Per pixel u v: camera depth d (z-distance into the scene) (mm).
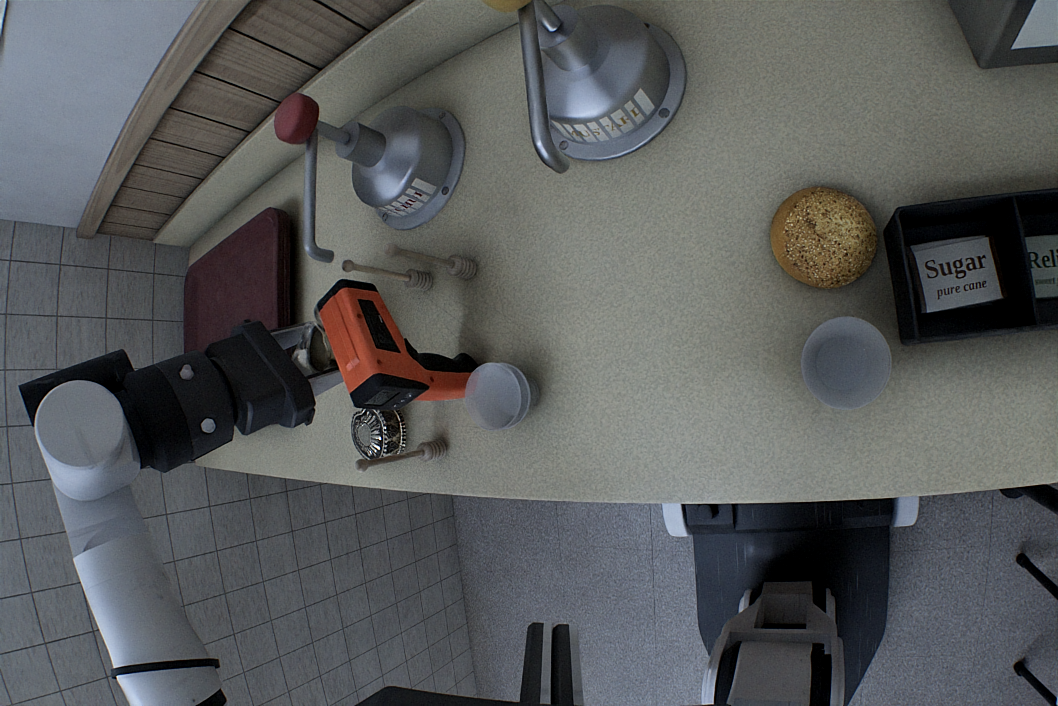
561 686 126
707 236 347
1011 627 749
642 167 372
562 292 415
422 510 1542
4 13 226
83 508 278
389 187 457
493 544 1579
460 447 479
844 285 294
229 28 378
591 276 400
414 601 1453
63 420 228
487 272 458
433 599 1527
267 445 699
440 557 1585
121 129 481
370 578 1318
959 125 238
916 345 268
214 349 377
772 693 473
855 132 281
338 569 1227
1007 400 232
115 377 301
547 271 423
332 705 1116
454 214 480
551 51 309
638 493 380
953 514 863
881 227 277
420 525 1525
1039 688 599
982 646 786
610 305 391
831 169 293
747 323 333
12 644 511
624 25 317
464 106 473
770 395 325
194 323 826
